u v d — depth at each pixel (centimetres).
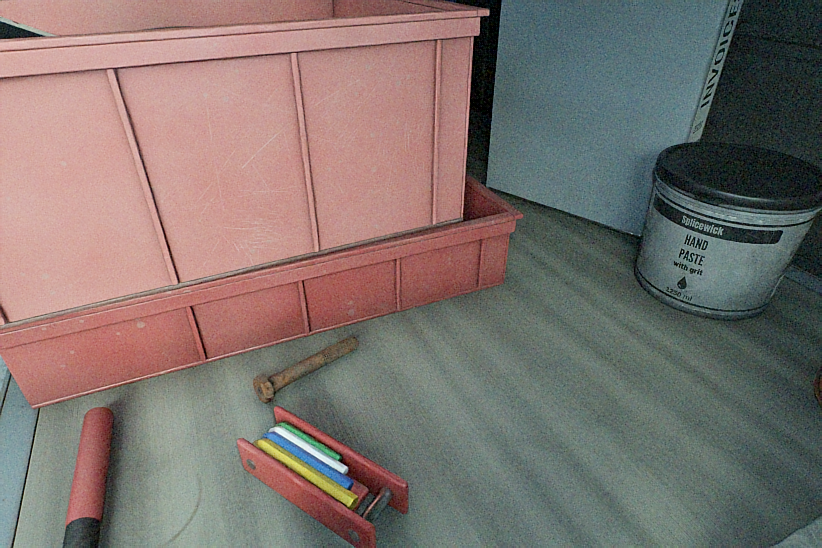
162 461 33.4
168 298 36.2
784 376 39.5
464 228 43.7
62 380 36.9
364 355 41.8
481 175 73.2
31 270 31.5
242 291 38.3
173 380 39.6
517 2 55.7
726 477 32.2
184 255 35.2
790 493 31.2
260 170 34.5
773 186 40.6
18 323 32.7
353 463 30.7
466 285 48.3
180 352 39.6
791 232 40.2
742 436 34.8
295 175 35.8
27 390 36.2
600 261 53.6
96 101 28.6
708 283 43.6
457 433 35.2
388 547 28.6
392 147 37.9
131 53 27.6
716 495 31.1
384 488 29.7
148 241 33.7
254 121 32.8
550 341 43.1
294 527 29.6
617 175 56.1
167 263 34.5
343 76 33.8
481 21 98.6
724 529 29.4
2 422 36.3
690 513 30.2
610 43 51.0
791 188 40.3
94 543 27.8
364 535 27.0
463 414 36.6
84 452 32.0
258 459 30.6
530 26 55.8
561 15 53.1
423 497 31.2
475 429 35.4
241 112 32.2
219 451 34.1
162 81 29.5
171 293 36.1
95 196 31.0
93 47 26.8
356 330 44.5
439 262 45.5
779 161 45.1
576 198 60.5
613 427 35.5
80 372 37.2
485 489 31.6
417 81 36.2
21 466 33.2
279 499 31.1
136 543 28.9
